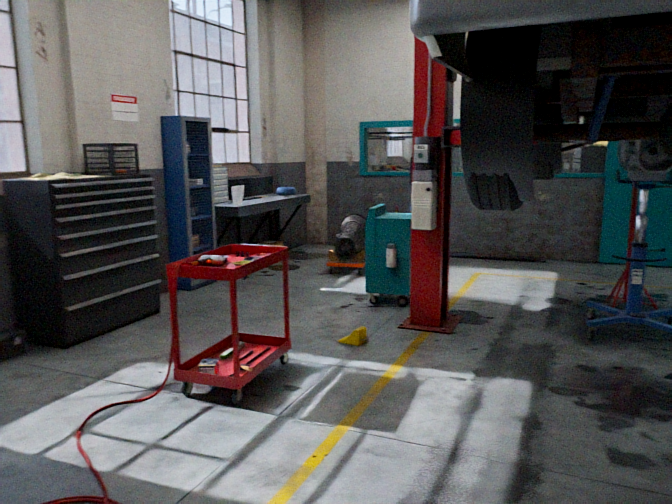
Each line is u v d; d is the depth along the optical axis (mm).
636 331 4709
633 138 2593
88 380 3815
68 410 3372
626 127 2584
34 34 4658
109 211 4716
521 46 2377
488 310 5375
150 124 5825
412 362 4081
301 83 8796
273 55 8026
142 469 2737
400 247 5379
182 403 3452
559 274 6876
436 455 2836
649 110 4757
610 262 7480
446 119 4558
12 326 4651
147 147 5807
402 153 14783
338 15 8463
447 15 1678
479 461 2777
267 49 8003
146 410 3363
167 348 4423
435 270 4742
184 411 3346
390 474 2674
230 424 3181
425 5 1706
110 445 2964
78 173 4835
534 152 5317
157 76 5872
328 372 3927
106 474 2697
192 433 3083
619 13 1517
